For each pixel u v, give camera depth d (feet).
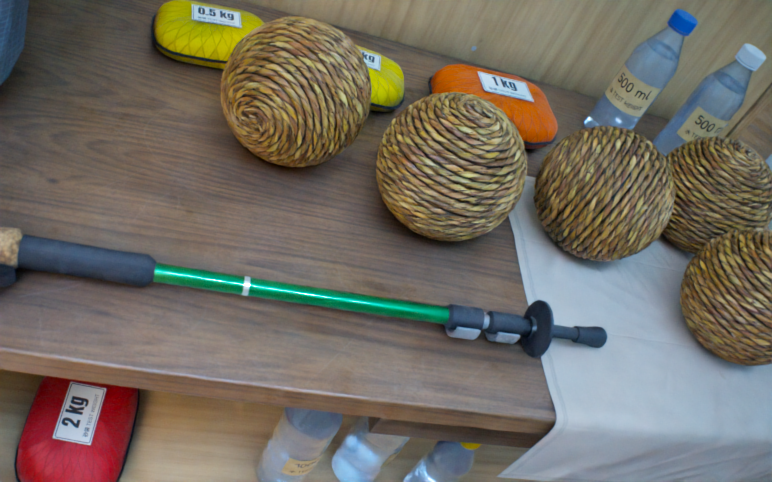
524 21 3.155
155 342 1.746
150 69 2.455
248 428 3.515
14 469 2.881
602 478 2.353
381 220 2.337
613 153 2.241
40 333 1.649
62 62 2.322
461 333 2.002
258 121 2.054
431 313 1.993
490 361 2.086
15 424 3.107
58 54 2.343
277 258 2.072
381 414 1.919
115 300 1.785
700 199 2.533
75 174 2.017
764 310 2.129
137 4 2.696
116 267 1.739
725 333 2.222
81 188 1.990
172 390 1.759
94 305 1.754
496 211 2.121
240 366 1.786
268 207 2.199
